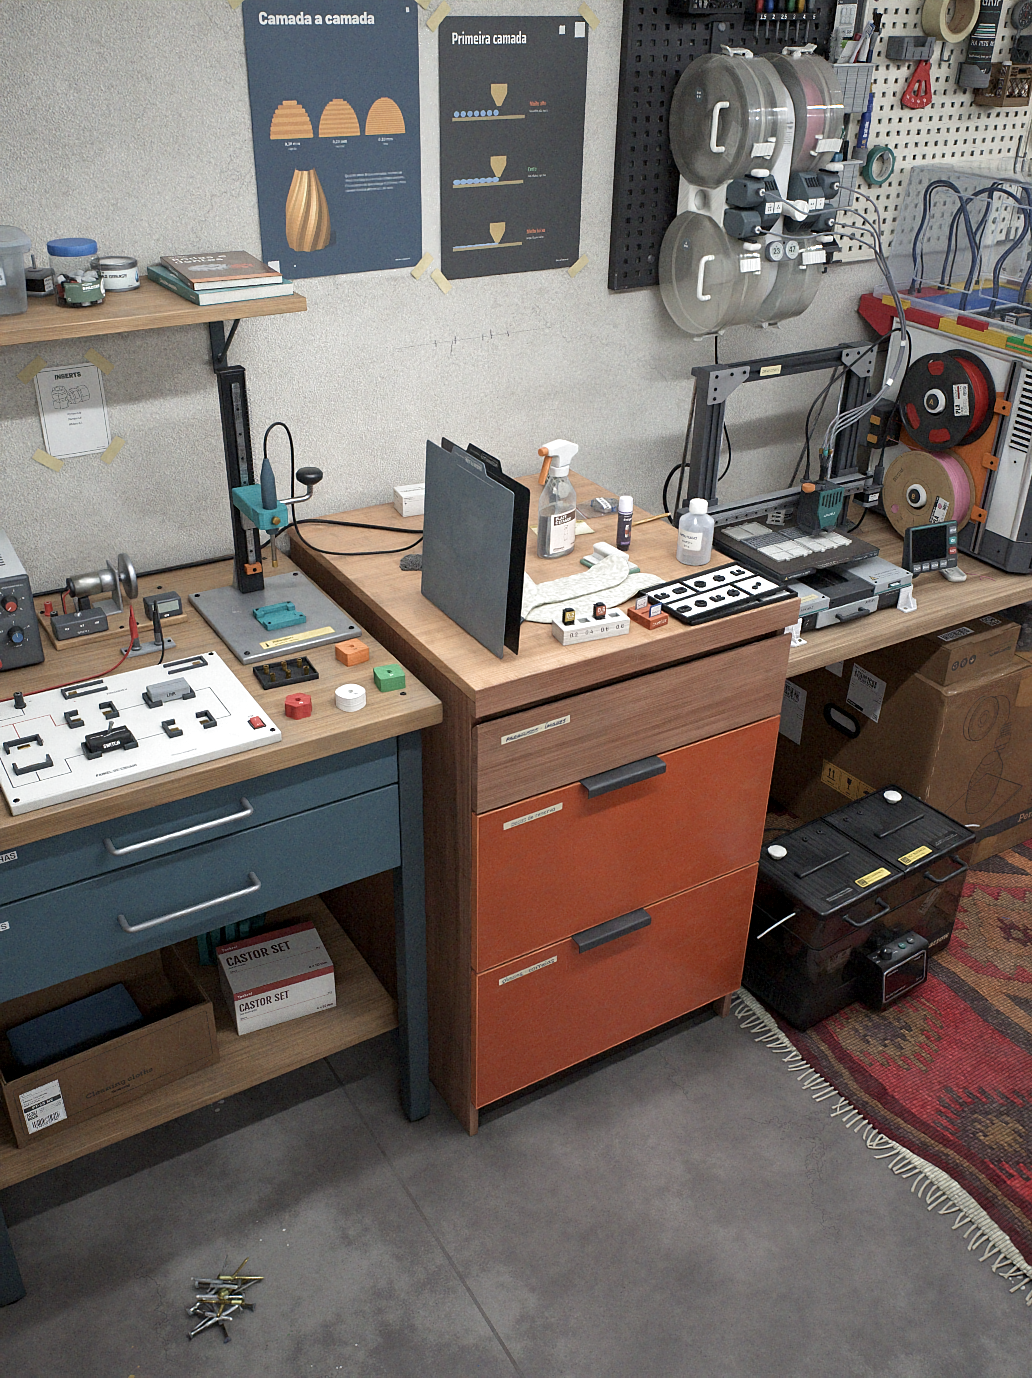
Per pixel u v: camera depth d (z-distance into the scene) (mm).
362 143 2062
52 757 1654
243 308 1822
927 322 2640
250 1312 1959
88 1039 2099
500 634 1815
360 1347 1913
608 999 2258
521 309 2364
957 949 2707
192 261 1927
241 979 2176
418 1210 2124
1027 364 2462
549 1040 2221
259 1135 2254
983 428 2579
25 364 1947
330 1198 2142
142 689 1812
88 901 1700
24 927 1666
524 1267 2035
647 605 1965
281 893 1873
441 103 2102
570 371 2485
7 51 1750
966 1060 2432
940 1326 1959
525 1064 2216
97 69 1817
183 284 1844
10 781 1604
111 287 1866
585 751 1936
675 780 2081
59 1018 2139
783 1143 2259
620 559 2073
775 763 3148
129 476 2113
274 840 1821
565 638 1873
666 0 2212
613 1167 2208
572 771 1941
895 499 2751
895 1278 2030
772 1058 2435
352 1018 2237
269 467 1888
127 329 1749
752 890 2342
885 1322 1963
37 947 1691
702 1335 1939
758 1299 1993
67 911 1690
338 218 2098
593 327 2467
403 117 2079
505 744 1840
